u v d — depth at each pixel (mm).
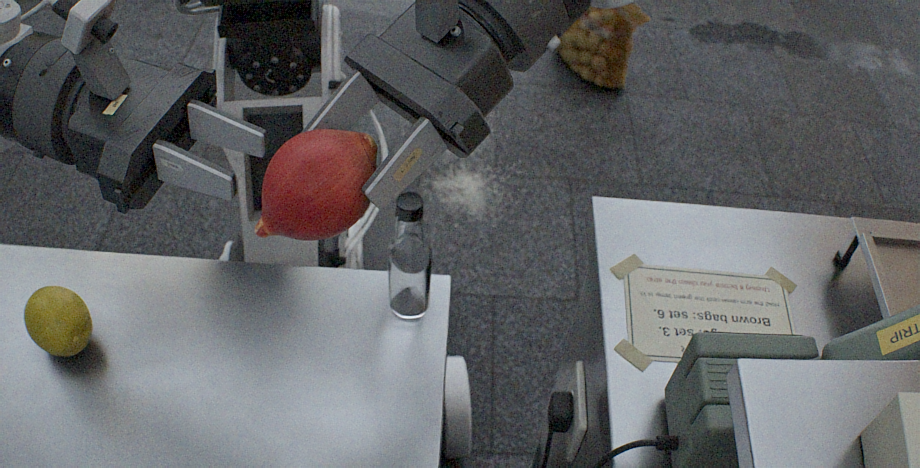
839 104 2387
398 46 499
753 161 2159
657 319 733
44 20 2471
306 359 810
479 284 1817
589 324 814
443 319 853
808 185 2113
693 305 746
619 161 2116
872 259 710
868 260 717
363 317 849
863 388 366
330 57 1018
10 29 492
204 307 843
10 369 766
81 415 742
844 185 2127
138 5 2522
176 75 505
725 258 789
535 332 1739
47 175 1967
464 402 1401
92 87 475
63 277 854
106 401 756
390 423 768
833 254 802
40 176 1963
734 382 376
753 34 2608
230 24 930
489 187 2020
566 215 1973
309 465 732
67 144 499
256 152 518
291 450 741
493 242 1901
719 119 2270
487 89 490
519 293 1806
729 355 591
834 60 2562
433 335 839
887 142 2284
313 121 515
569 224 1954
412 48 494
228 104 1000
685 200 2036
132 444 728
